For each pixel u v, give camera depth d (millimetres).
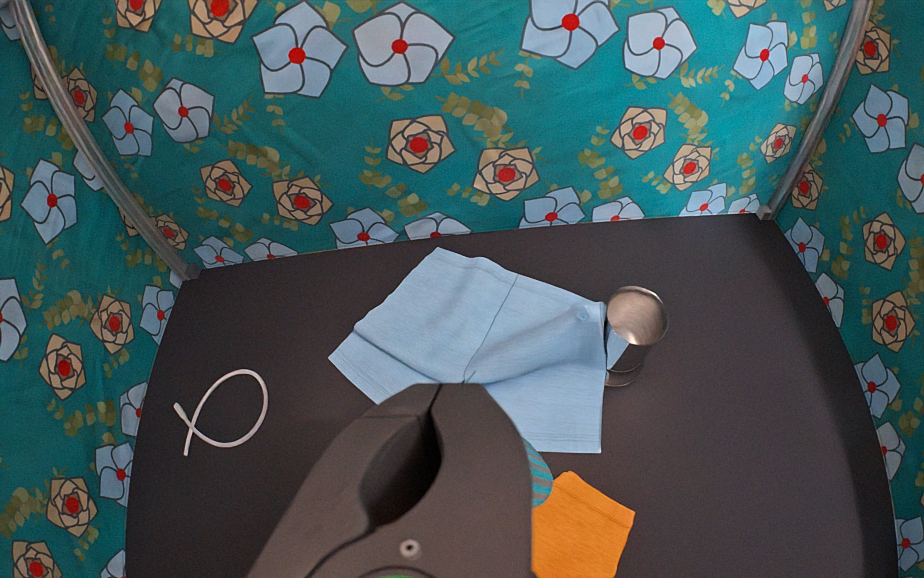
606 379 474
